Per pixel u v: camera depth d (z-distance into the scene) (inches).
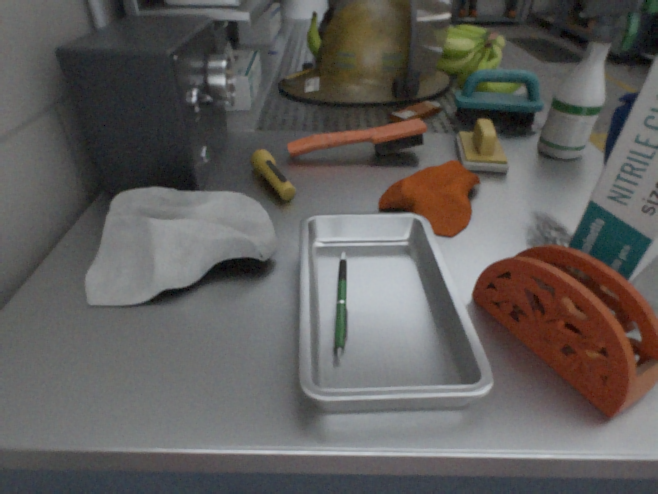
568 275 12.69
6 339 14.59
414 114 30.84
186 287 16.78
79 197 22.36
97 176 24.10
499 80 29.85
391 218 18.55
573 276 13.90
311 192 22.84
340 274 16.75
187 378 13.44
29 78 18.47
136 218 16.22
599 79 23.82
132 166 21.20
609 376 12.10
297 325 15.27
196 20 23.23
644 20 171.36
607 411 12.49
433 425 12.29
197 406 12.67
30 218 18.67
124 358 14.02
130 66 18.22
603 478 13.27
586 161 26.32
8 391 12.98
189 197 17.85
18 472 13.37
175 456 11.79
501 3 254.37
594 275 13.22
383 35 32.79
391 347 14.34
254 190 22.93
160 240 16.00
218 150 26.00
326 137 25.47
